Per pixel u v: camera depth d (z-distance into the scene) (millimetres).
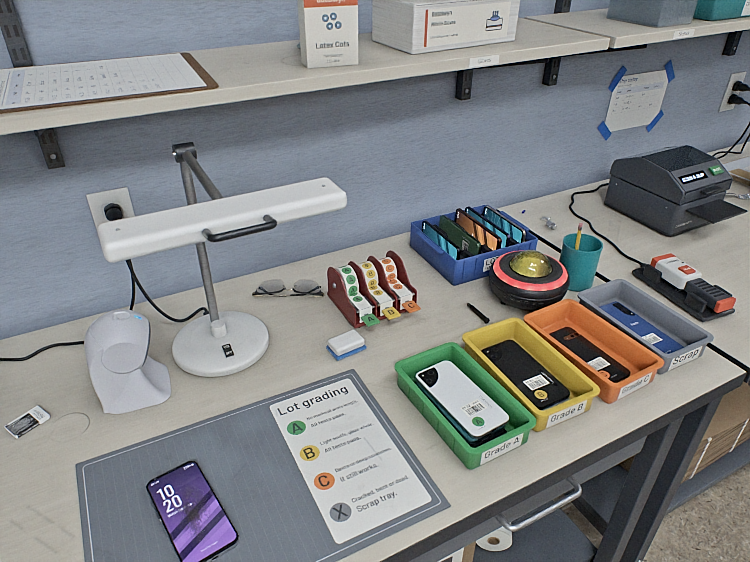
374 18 982
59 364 984
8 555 697
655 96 1589
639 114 1595
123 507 749
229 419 876
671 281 1143
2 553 699
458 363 957
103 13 882
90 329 849
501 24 975
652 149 1706
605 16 1226
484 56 923
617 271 1232
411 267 1245
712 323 1080
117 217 1002
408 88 1205
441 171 1361
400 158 1286
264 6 988
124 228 607
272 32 1016
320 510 745
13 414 888
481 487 778
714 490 1820
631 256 1284
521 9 1240
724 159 1767
